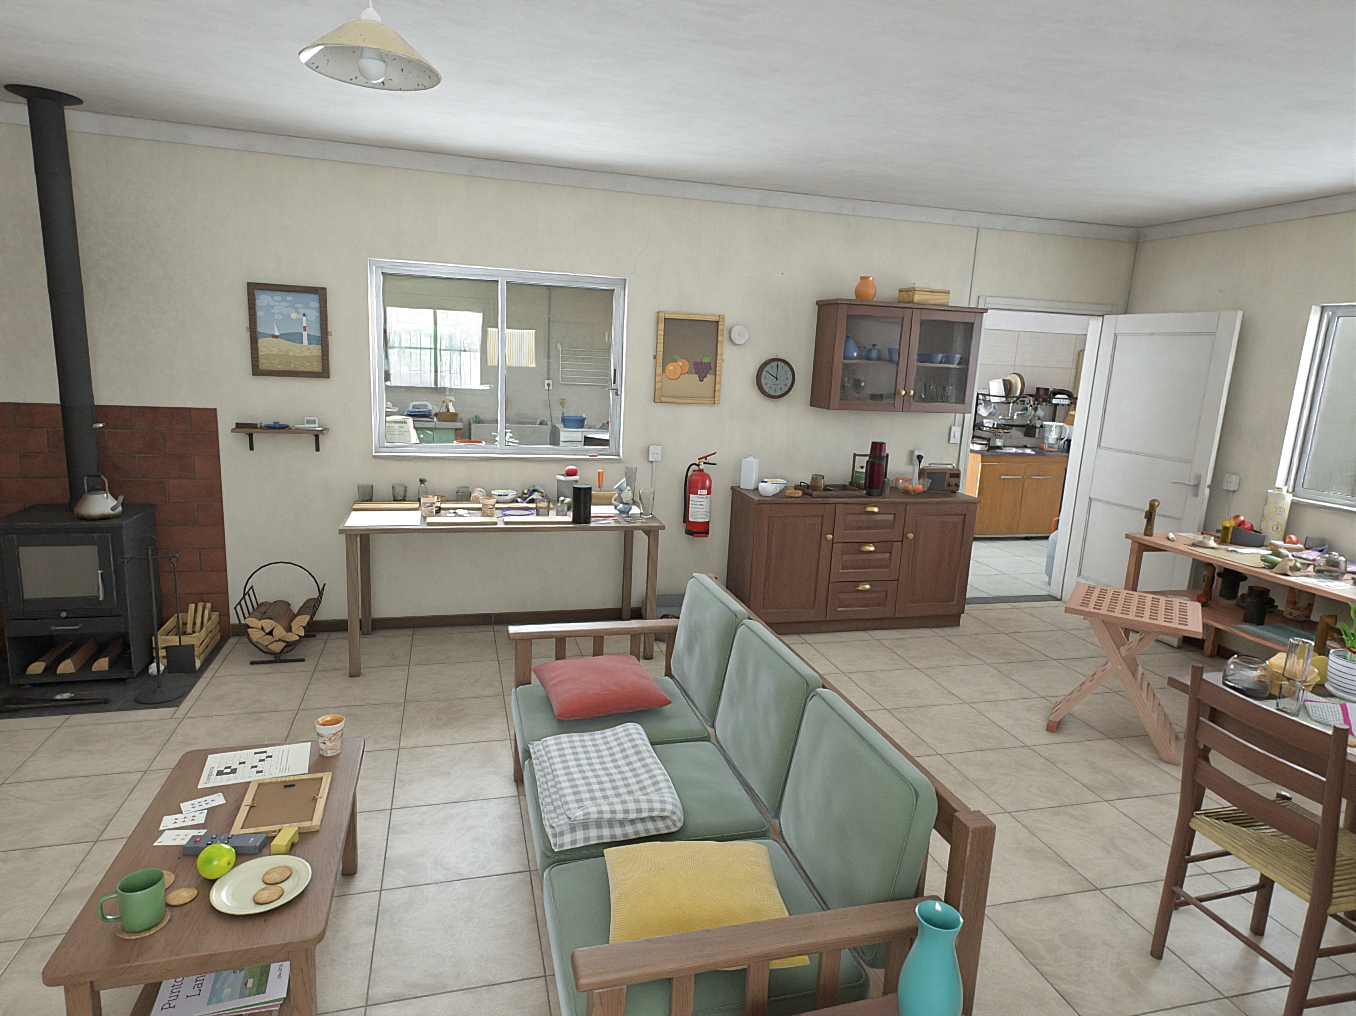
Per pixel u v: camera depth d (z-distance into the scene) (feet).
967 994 5.340
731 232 15.586
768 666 7.532
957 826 5.200
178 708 11.827
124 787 9.766
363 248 13.958
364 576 14.787
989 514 25.329
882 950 5.412
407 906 7.942
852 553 16.057
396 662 13.818
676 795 7.196
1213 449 15.710
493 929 7.686
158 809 6.938
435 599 15.491
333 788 7.361
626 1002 5.137
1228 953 7.910
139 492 13.783
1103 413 18.153
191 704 11.956
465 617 15.688
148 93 11.224
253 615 13.561
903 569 16.425
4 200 12.542
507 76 9.608
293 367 14.007
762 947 4.828
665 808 6.862
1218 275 16.173
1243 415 15.672
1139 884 8.874
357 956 7.286
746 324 16.032
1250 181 13.136
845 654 15.217
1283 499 14.555
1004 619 17.814
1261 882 8.114
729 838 7.019
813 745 6.492
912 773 5.455
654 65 8.980
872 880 5.521
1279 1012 7.229
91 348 13.211
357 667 13.132
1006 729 12.434
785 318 16.223
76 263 12.057
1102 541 18.253
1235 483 15.738
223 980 6.290
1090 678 12.566
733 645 8.486
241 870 6.135
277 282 13.716
